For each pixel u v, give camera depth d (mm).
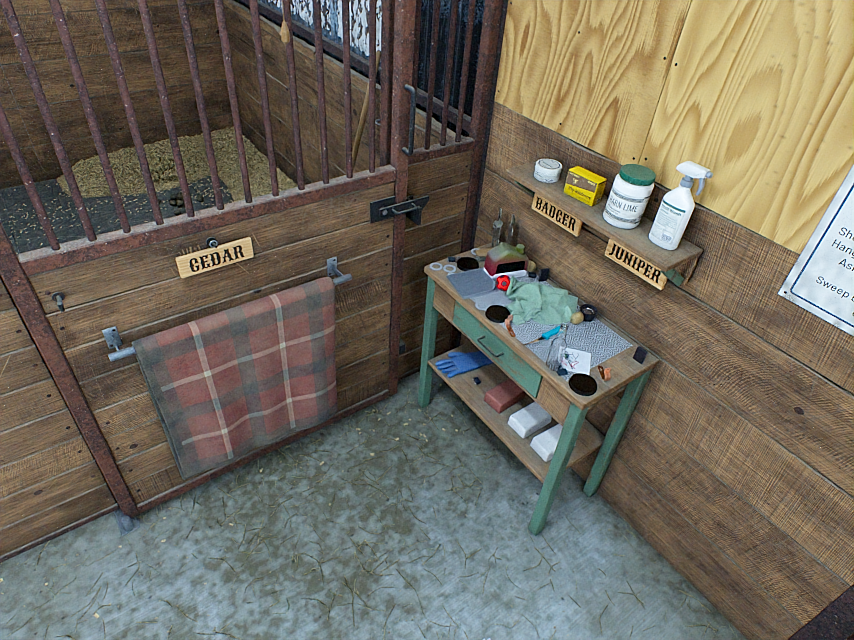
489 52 2142
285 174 4343
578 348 2027
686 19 1551
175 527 2316
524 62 2072
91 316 1729
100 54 4122
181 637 2007
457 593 2186
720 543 2074
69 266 1608
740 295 1692
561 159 2084
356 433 2736
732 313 1732
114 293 1730
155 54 1441
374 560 2263
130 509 2270
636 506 2379
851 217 1385
